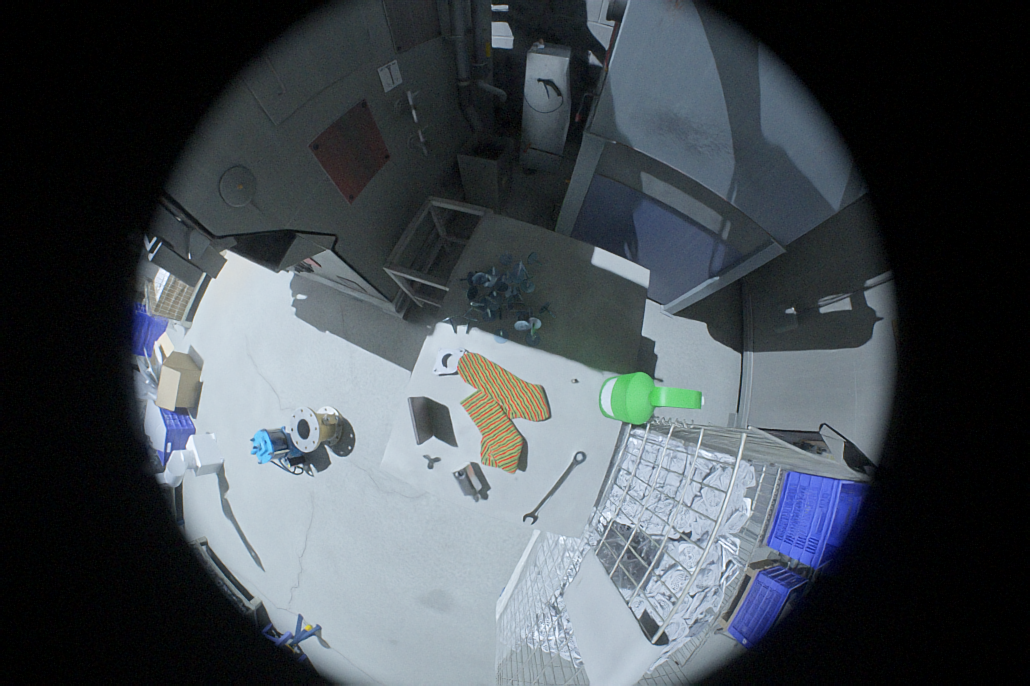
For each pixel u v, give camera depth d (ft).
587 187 2.314
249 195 0.838
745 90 0.662
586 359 1.771
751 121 0.832
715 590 1.560
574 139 5.216
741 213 1.646
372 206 2.216
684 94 0.972
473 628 2.463
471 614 2.568
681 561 1.730
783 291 2.930
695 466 2.408
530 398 1.609
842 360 1.494
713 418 3.623
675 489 2.232
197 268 0.812
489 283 1.871
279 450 2.351
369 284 2.758
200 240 0.699
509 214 4.466
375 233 2.475
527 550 2.643
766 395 2.930
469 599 2.670
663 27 0.579
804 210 1.078
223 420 3.012
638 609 1.468
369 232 2.364
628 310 1.889
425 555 2.872
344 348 3.666
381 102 1.491
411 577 2.719
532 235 2.023
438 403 1.646
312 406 3.366
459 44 1.590
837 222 1.539
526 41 2.853
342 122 1.254
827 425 1.520
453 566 2.851
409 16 0.933
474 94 2.791
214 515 2.248
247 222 0.930
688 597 1.410
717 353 3.957
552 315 1.817
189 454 1.926
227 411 3.085
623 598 0.883
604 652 0.639
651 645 0.482
